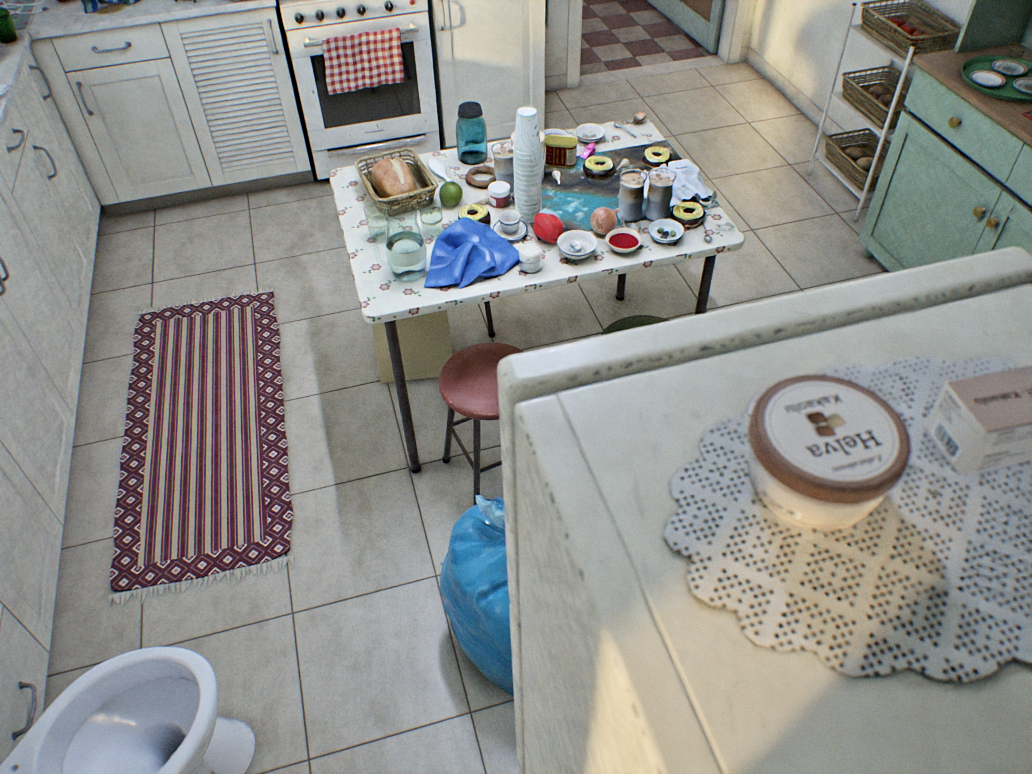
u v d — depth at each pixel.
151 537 2.547
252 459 2.756
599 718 0.663
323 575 2.455
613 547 0.635
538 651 0.928
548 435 0.715
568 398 0.745
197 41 3.304
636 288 3.351
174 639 2.319
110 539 2.556
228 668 2.257
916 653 0.566
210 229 3.698
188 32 3.275
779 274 3.396
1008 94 2.658
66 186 3.229
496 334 3.176
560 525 0.654
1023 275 0.858
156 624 2.353
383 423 2.870
